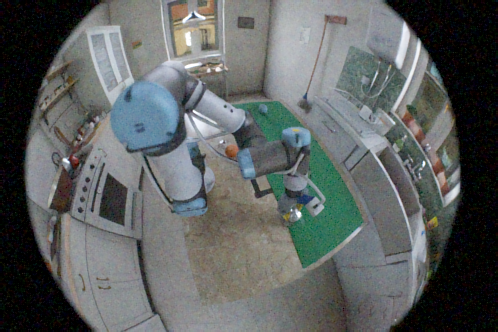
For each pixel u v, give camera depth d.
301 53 1.116
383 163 0.555
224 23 1.170
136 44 0.871
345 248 0.647
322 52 0.827
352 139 0.542
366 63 0.447
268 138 0.665
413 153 0.306
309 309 0.564
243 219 0.434
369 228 0.454
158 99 0.076
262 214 0.445
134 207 0.896
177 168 0.176
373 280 0.291
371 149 0.433
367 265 0.397
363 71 0.525
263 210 0.454
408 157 0.362
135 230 0.823
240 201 0.473
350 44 0.467
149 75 0.081
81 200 0.305
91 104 0.564
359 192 0.547
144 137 0.096
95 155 0.504
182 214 0.280
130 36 0.669
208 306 0.629
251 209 0.456
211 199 0.457
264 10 1.003
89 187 0.410
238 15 1.068
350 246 0.598
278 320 0.536
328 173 0.548
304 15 0.636
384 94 0.436
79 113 0.435
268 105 0.880
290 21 0.885
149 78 0.077
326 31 0.588
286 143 0.231
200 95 0.181
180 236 0.990
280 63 1.620
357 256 0.511
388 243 0.281
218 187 0.485
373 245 0.396
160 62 1.403
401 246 0.183
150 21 0.644
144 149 0.106
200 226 0.413
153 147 0.109
